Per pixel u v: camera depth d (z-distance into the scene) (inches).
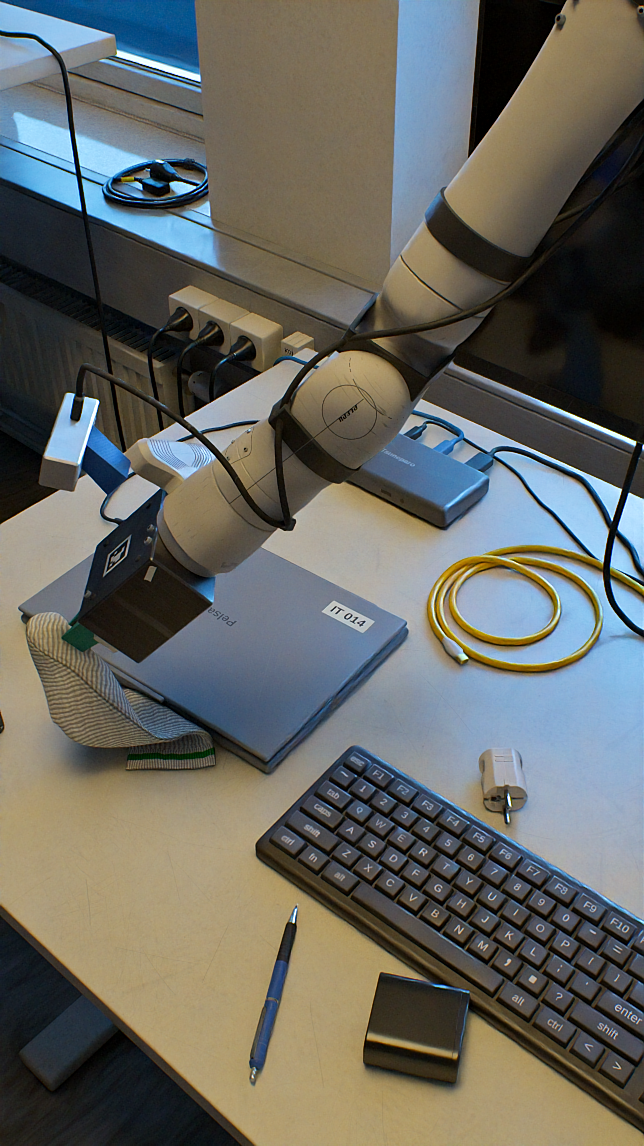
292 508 32.30
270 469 31.35
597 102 25.61
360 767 38.23
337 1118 30.46
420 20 56.89
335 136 62.06
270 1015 32.26
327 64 59.92
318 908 35.30
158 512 33.96
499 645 43.93
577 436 55.19
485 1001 32.41
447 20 58.50
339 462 30.56
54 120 85.56
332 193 64.33
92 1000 33.75
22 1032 62.59
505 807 37.61
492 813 37.98
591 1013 31.79
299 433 30.29
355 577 46.94
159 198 73.35
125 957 34.06
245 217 70.16
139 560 32.95
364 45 57.73
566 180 26.85
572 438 55.46
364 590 46.34
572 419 54.94
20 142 82.29
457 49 60.19
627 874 36.17
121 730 38.07
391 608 45.52
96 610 33.55
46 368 88.03
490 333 38.80
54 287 88.82
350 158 62.14
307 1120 30.42
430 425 55.27
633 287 34.17
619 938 33.51
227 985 33.37
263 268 66.99
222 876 36.18
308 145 63.70
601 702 41.69
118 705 37.60
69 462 30.60
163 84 82.43
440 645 43.94
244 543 32.83
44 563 47.68
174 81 82.12
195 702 40.48
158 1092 60.08
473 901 34.72
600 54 25.14
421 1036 30.84
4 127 84.54
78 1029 61.32
